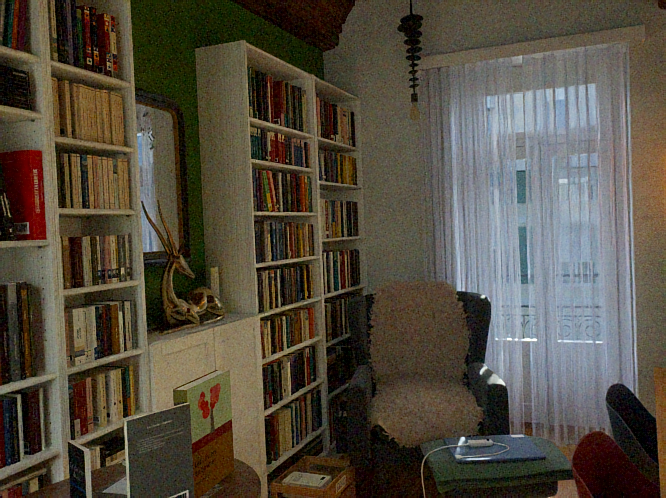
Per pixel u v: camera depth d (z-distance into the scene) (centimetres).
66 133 204.0
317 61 452.2
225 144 309.3
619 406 249.6
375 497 342.6
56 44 201.0
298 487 306.2
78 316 205.4
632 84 385.1
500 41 413.7
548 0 401.5
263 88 326.0
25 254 197.5
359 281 448.5
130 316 228.8
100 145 214.3
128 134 230.0
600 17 390.4
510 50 401.0
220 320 288.7
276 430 328.0
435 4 429.0
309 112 376.7
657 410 227.3
